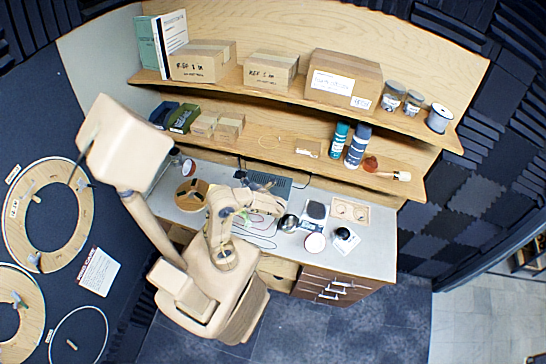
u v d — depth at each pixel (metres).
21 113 0.417
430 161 0.983
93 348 0.875
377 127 0.955
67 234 0.721
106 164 0.329
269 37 0.785
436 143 0.688
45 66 0.446
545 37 0.324
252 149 1.018
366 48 0.714
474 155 0.843
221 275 0.881
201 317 0.732
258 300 1.387
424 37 0.599
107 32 0.638
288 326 1.629
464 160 0.887
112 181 0.353
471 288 1.776
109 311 1.033
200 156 1.447
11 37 0.269
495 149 0.756
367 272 1.073
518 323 1.435
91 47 0.600
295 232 1.194
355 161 0.942
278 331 1.602
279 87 0.754
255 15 0.725
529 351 1.181
